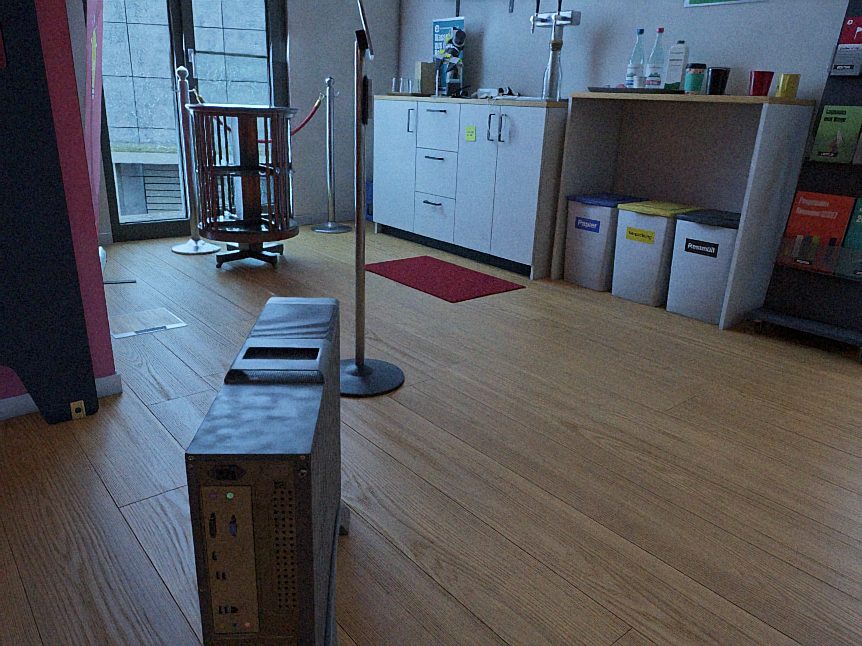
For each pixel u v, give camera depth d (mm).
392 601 1210
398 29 4690
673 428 1909
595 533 1426
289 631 885
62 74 1671
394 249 4014
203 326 2576
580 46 3561
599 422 1927
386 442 1767
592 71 3532
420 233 4068
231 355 2305
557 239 3381
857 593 1279
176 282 3145
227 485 801
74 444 1694
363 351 2121
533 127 3223
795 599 1256
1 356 1667
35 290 1681
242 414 883
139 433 1761
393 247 4066
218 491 804
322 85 4432
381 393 2043
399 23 4680
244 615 871
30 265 1661
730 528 1462
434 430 1841
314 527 853
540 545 1380
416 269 3547
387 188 4246
